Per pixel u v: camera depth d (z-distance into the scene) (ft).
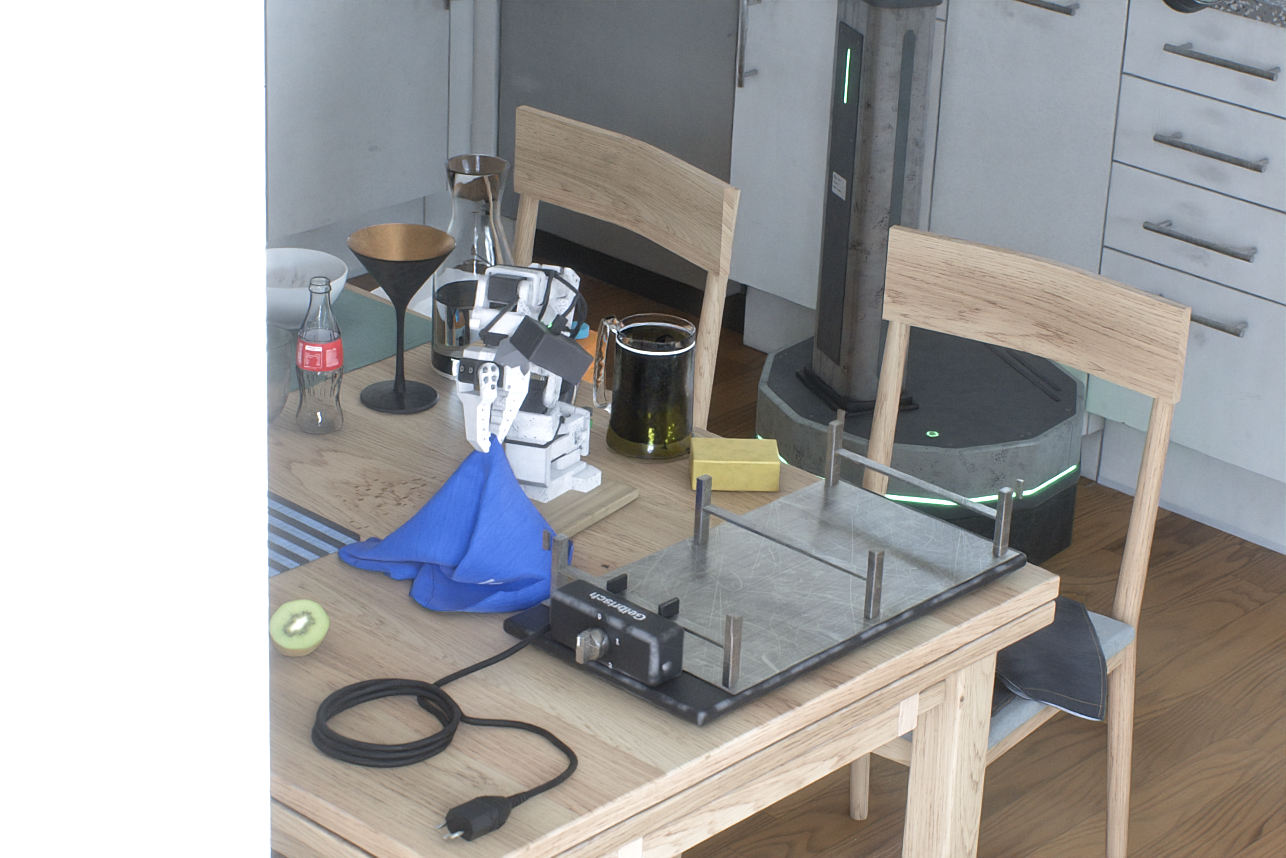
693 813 9.261
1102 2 15.893
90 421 4.963
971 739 10.525
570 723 9.284
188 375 5.092
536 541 9.975
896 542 10.345
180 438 5.122
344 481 10.781
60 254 4.811
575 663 9.535
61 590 5.030
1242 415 15.999
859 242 15.240
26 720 5.061
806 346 16.371
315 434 11.136
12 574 4.941
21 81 4.651
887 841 13.463
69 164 4.769
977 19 16.475
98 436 4.986
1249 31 15.336
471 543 9.860
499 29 19.080
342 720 9.234
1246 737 14.471
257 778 5.520
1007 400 15.828
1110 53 15.946
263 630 5.413
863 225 15.196
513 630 9.696
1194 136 15.731
